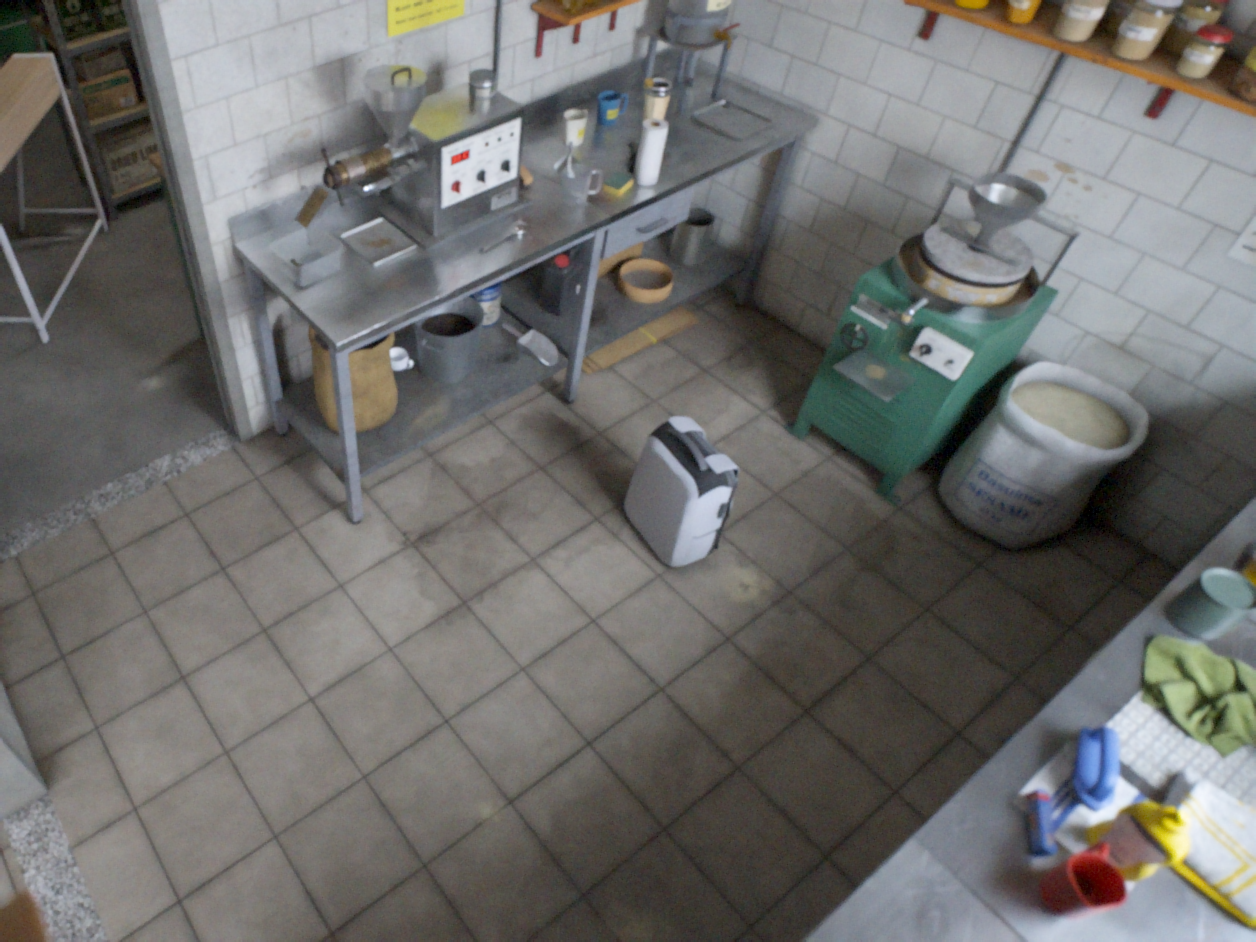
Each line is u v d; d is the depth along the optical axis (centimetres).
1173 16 212.5
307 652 277.6
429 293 256.5
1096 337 269.1
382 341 295.4
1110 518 290.3
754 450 323.8
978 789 152.3
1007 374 298.3
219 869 234.2
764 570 288.3
